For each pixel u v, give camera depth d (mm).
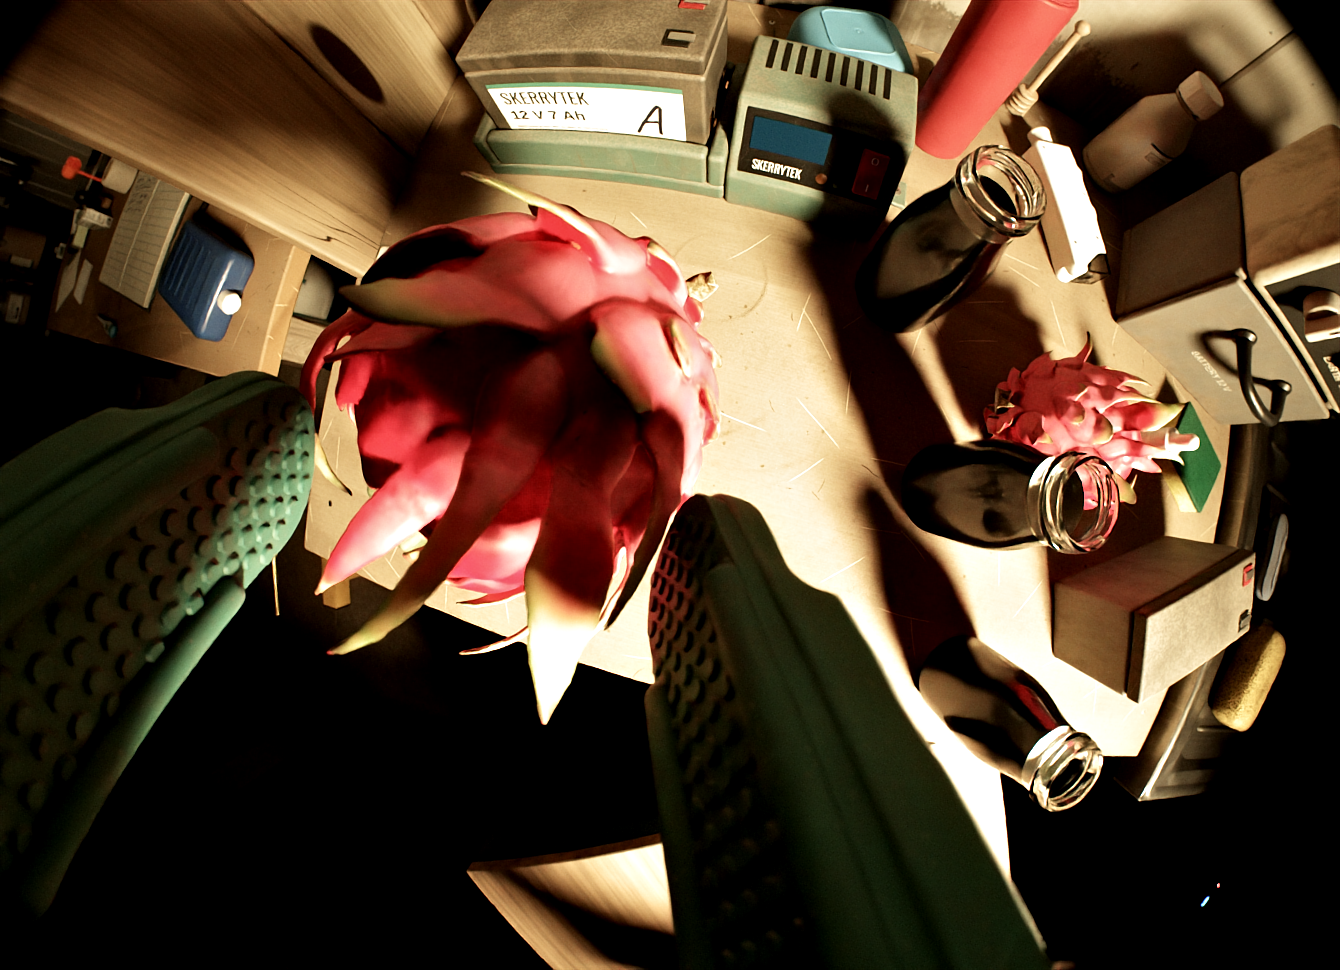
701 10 154
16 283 522
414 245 70
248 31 105
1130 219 224
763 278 267
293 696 1375
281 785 963
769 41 183
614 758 1231
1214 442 225
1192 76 92
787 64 184
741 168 227
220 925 482
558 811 1267
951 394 258
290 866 678
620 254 77
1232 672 205
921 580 267
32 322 590
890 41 200
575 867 337
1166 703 248
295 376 1280
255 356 292
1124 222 225
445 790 1313
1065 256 223
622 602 65
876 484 267
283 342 310
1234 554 159
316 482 311
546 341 68
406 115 251
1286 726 198
